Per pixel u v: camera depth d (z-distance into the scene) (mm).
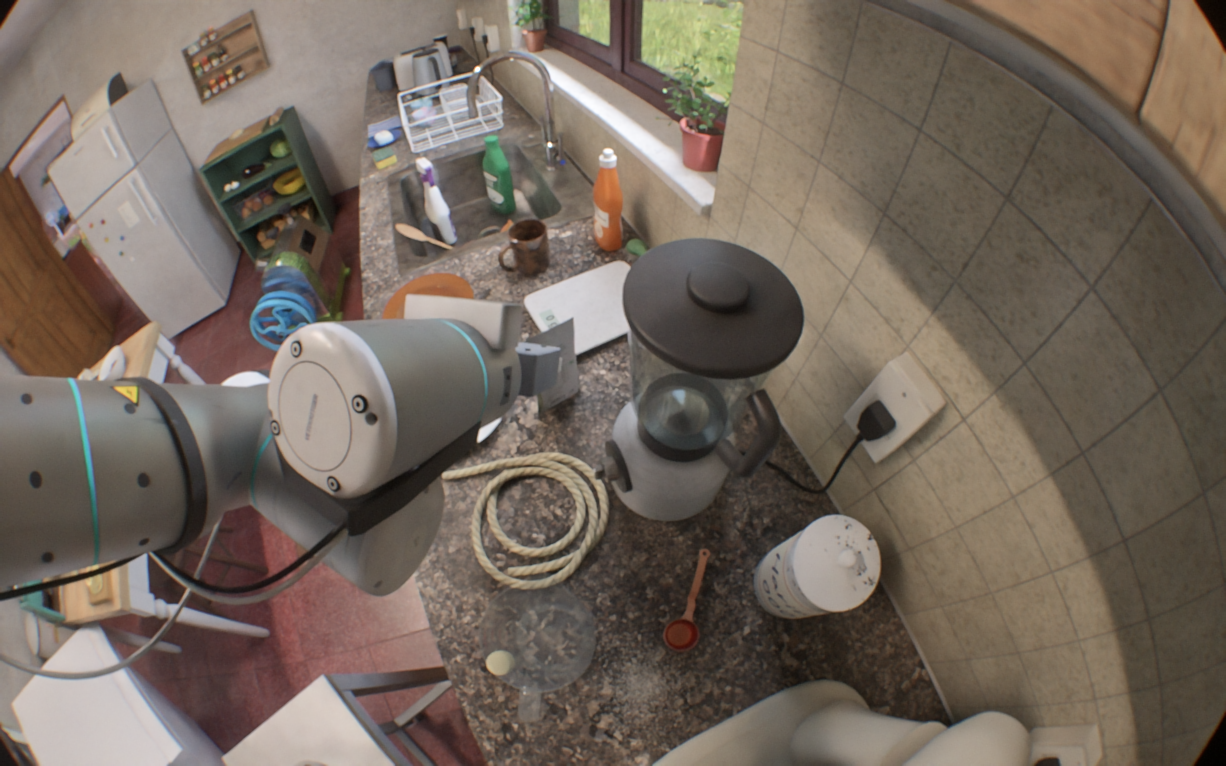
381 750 399
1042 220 200
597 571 562
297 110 1949
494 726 438
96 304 1871
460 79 1657
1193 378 91
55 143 2631
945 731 208
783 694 436
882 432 397
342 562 229
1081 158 143
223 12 1125
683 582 552
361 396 188
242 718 935
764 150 480
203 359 1904
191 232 1735
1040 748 179
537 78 1133
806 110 386
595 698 465
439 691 983
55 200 3519
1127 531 157
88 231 1093
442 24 1969
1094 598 185
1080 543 211
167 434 154
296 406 197
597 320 778
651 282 341
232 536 1371
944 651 408
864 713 355
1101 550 185
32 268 996
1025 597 277
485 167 1145
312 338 192
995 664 313
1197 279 74
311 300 1824
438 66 1361
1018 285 244
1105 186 133
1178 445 108
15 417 55
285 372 197
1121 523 165
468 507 610
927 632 442
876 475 500
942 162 269
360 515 207
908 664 452
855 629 495
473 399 285
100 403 114
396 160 1191
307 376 193
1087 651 179
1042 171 182
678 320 319
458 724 1078
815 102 369
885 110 297
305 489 208
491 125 1300
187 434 166
